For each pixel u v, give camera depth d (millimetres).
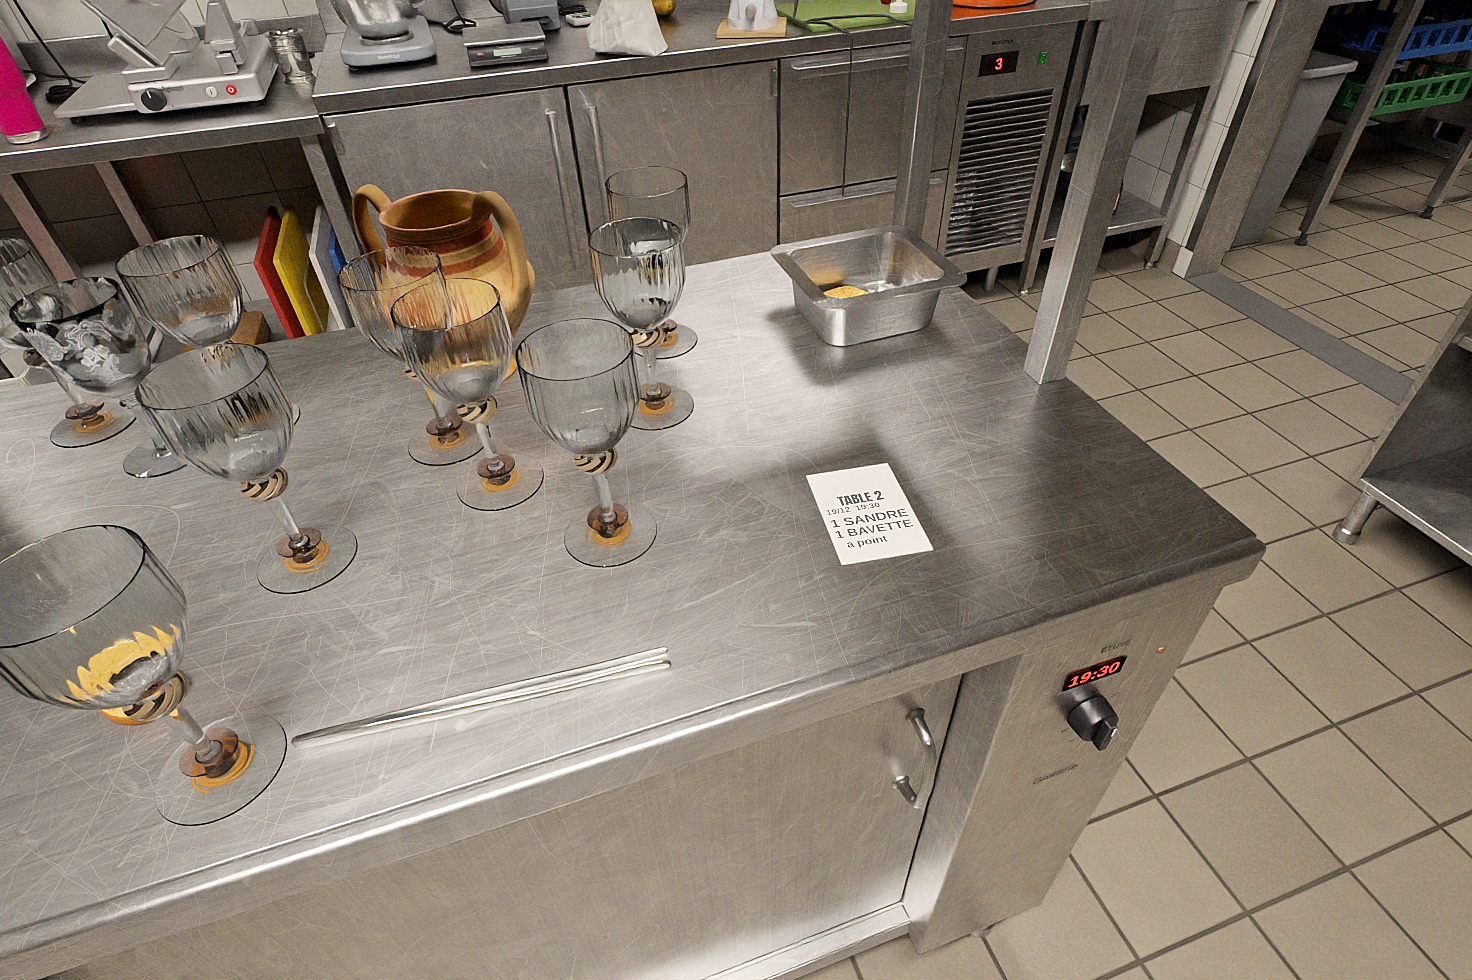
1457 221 3091
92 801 488
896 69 2091
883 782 830
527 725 518
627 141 1980
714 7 2249
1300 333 2513
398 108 1771
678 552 633
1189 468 2040
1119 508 655
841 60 2019
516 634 575
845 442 732
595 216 2072
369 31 1821
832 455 719
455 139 1849
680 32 2025
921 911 1027
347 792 487
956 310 910
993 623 570
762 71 1981
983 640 561
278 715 530
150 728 526
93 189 2201
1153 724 1493
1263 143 2538
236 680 553
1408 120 3636
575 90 1867
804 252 904
